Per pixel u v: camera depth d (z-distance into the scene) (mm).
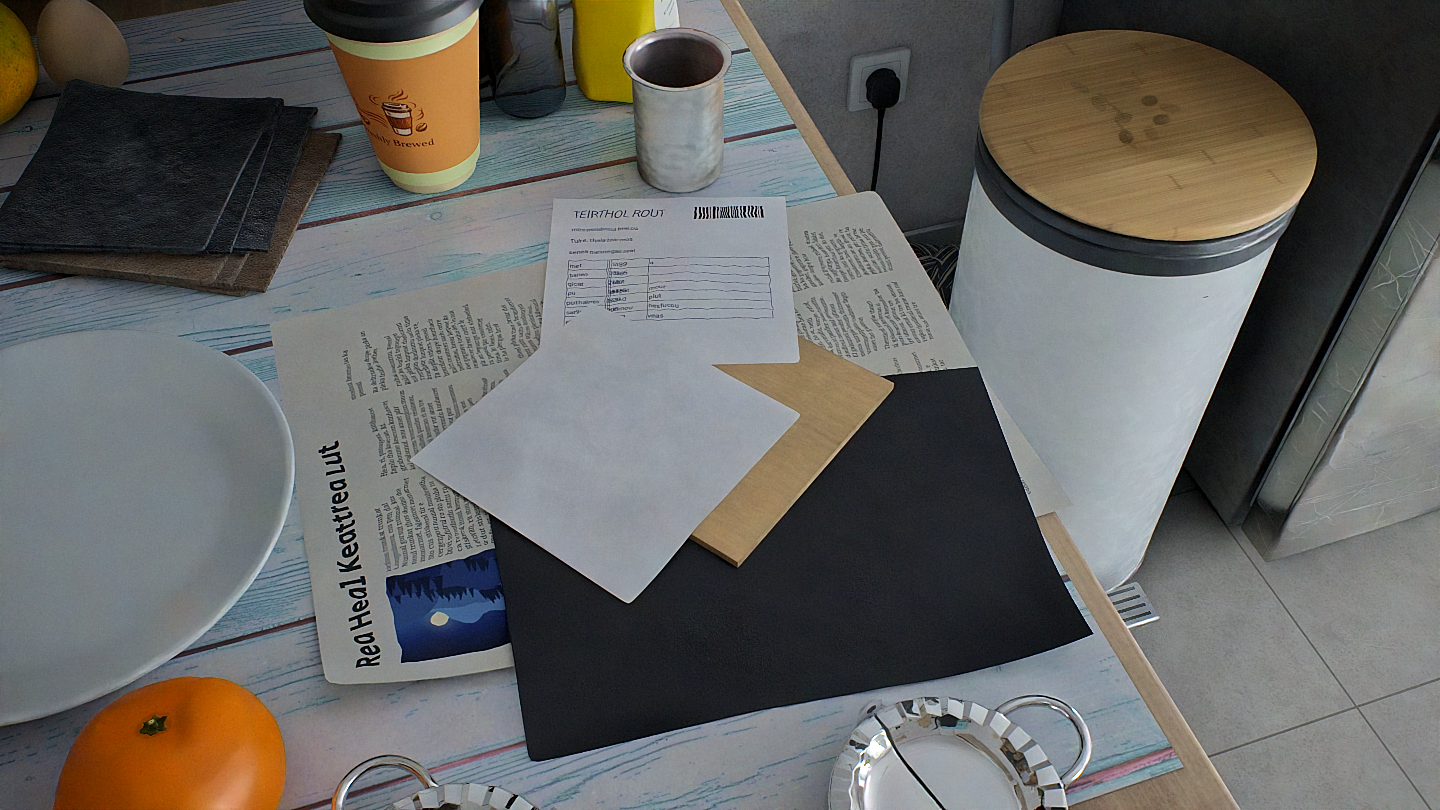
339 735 457
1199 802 443
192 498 516
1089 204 1117
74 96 664
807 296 603
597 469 529
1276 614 1563
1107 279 1160
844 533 514
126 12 758
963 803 431
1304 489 1431
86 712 462
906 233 1907
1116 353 1222
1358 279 1283
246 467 522
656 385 560
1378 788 1417
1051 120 1195
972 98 1764
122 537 504
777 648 480
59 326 588
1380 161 1206
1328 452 1380
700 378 563
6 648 471
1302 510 1461
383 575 500
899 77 1684
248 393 541
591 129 686
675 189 648
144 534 505
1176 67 1251
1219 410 1549
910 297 603
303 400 559
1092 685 471
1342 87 1229
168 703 416
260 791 409
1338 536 1544
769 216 639
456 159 637
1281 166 1153
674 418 548
